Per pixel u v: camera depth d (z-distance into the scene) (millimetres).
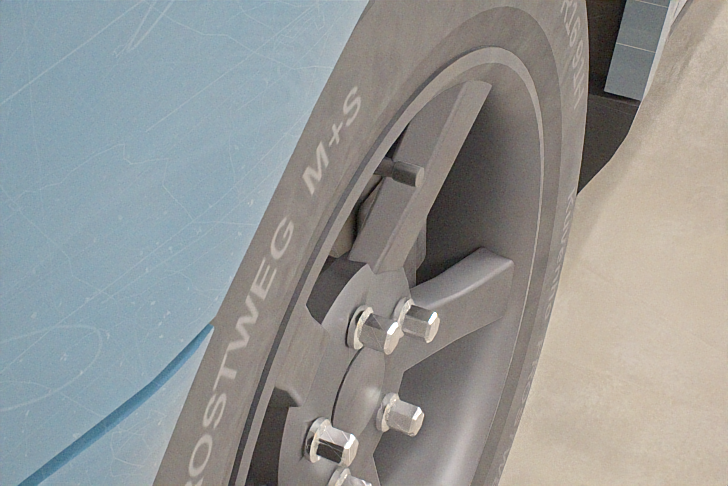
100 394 408
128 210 398
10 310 371
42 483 401
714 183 1458
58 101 362
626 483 1161
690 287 1339
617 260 1370
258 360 585
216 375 549
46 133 362
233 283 544
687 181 1461
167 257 415
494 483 1043
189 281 425
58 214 375
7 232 360
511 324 983
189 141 411
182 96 405
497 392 994
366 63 595
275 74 436
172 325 424
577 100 937
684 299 1327
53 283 382
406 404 860
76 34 361
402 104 668
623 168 1479
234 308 548
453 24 680
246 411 599
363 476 870
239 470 609
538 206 941
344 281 768
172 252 416
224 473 589
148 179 401
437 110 768
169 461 538
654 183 1460
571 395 1236
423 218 811
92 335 399
